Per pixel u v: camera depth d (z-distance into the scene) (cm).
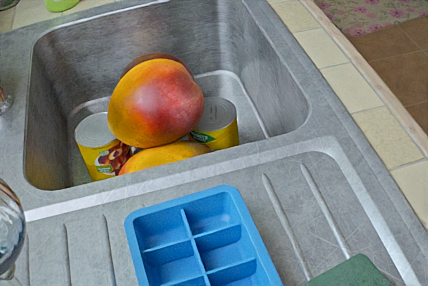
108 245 49.8
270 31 74.3
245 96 90.9
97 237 50.9
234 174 55.2
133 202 53.9
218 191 48.8
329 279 40.7
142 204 53.6
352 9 247.5
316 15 77.1
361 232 47.7
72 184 79.6
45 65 84.7
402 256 44.3
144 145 66.6
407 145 54.7
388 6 247.2
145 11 86.1
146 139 64.8
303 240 47.9
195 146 68.8
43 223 53.0
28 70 74.7
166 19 88.1
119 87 65.6
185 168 55.8
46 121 76.4
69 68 89.3
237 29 88.7
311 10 78.4
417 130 56.3
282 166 55.3
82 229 51.9
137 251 44.6
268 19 77.0
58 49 86.3
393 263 44.6
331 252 46.5
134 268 43.4
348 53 68.8
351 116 58.8
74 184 79.7
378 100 60.9
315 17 77.0
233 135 73.2
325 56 68.7
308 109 62.0
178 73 63.5
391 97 61.0
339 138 56.5
